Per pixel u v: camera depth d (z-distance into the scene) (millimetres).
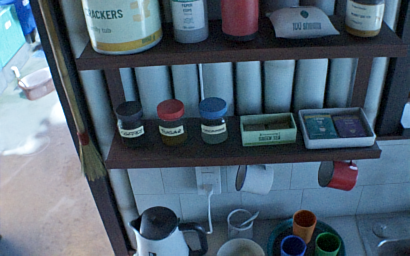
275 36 812
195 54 767
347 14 786
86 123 1106
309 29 766
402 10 901
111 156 969
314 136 942
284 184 1217
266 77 1025
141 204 1287
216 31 850
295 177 1198
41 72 3861
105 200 1300
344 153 916
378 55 757
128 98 1065
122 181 1260
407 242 1211
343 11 905
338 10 921
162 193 1252
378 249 1207
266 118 996
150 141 1007
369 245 1198
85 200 2612
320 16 773
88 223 2448
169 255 1074
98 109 1083
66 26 939
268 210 1293
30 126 3356
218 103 944
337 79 1015
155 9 776
